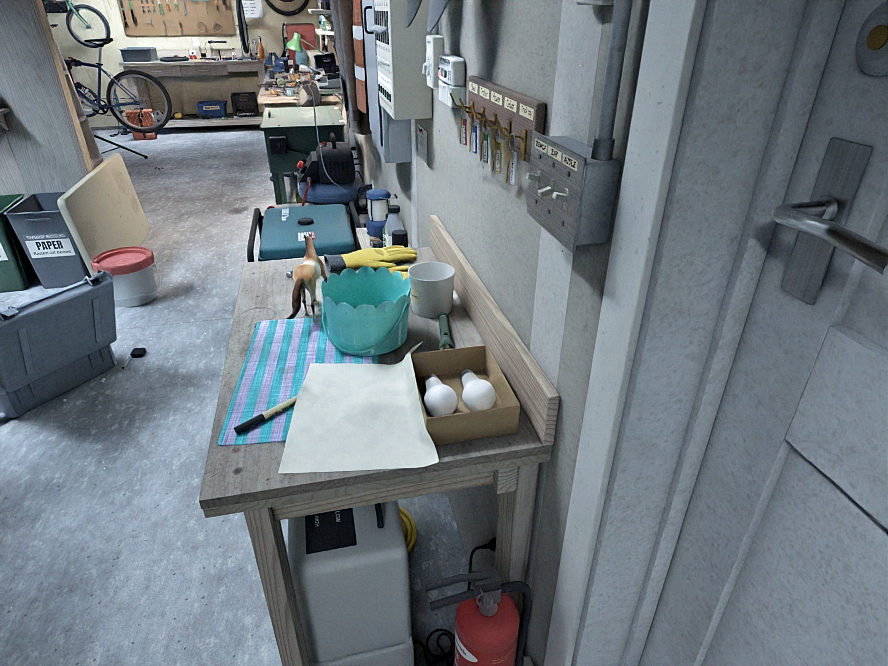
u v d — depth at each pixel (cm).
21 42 324.7
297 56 616.9
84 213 335.0
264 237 257.8
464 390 99.3
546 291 90.2
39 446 228.2
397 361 116.0
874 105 46.9
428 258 163.2
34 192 363.9
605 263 70.4
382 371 112.5
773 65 50.8
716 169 54.8
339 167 328.7
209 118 775.0
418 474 90.8
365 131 261.5
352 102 250.6
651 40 54.2
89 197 346.5
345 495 96.9
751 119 53.0
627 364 66.4
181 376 271.4
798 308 56.9
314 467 89.3
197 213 483.1
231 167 619.8
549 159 71.4
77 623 163.0
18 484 210.2
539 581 110.6
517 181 97.5
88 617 164.6
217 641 158.5
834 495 56.8
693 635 81.6
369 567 117.3
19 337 219.8
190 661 153.7
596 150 63.7
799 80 50.8
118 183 398.8
